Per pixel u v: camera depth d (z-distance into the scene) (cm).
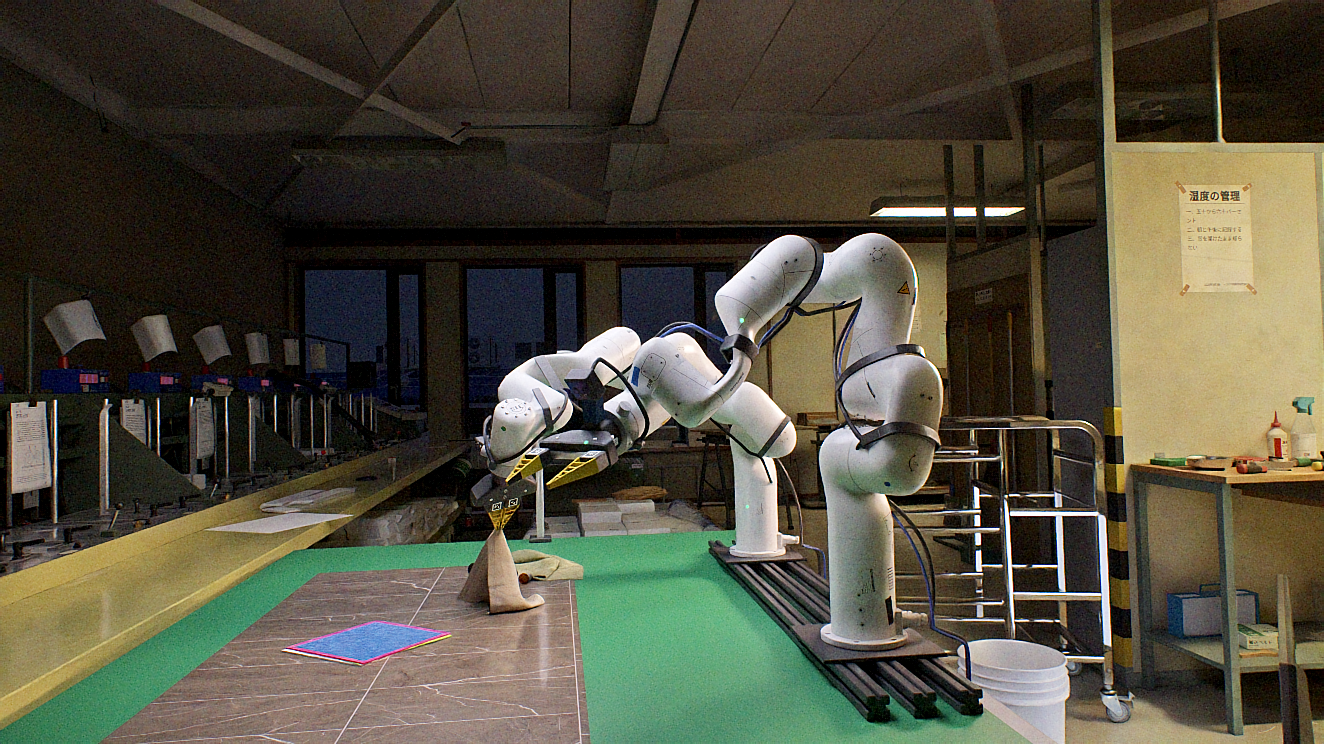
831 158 699.5
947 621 356.6
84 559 206.9
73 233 485.1
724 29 454.6
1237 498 343.1
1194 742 285.4
